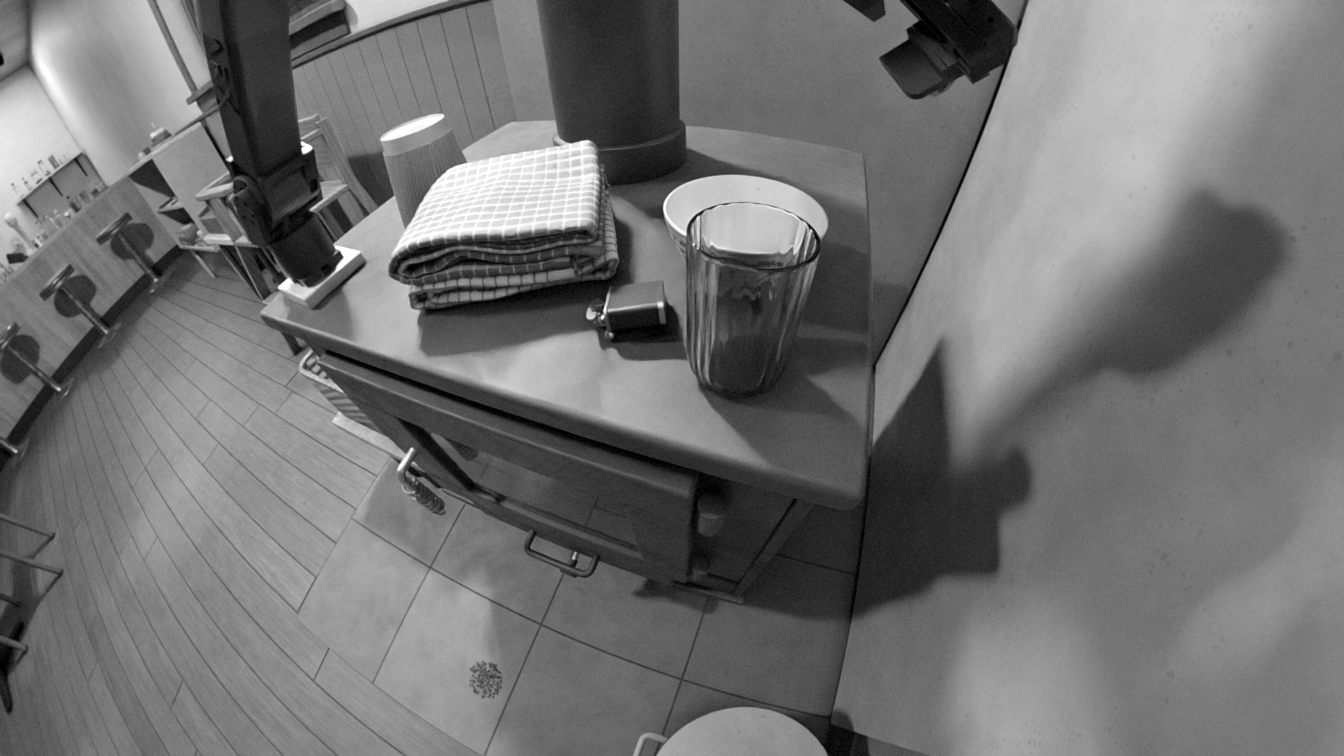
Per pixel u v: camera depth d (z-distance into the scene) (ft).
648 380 0.854
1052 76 1.057
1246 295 0.377
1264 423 0.329
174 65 2.482
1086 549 0.756
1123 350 0.760
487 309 1.004
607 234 1.057
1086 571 0.731
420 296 1.001
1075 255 1.003
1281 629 0.206
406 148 1.032
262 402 3.666
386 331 0.974
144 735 1.370
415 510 2.953
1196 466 0.479
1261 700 0.191
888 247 2.678
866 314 0.975
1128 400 0.721
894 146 2.105
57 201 4.593
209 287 5.555
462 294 0.972
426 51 2.399
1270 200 0.290
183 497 2.865
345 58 2.494
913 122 1.940
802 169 1.509
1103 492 0.751
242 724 1.746
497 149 1.761
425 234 0.839
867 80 1.853
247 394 3.748
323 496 3.005
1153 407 0.631
